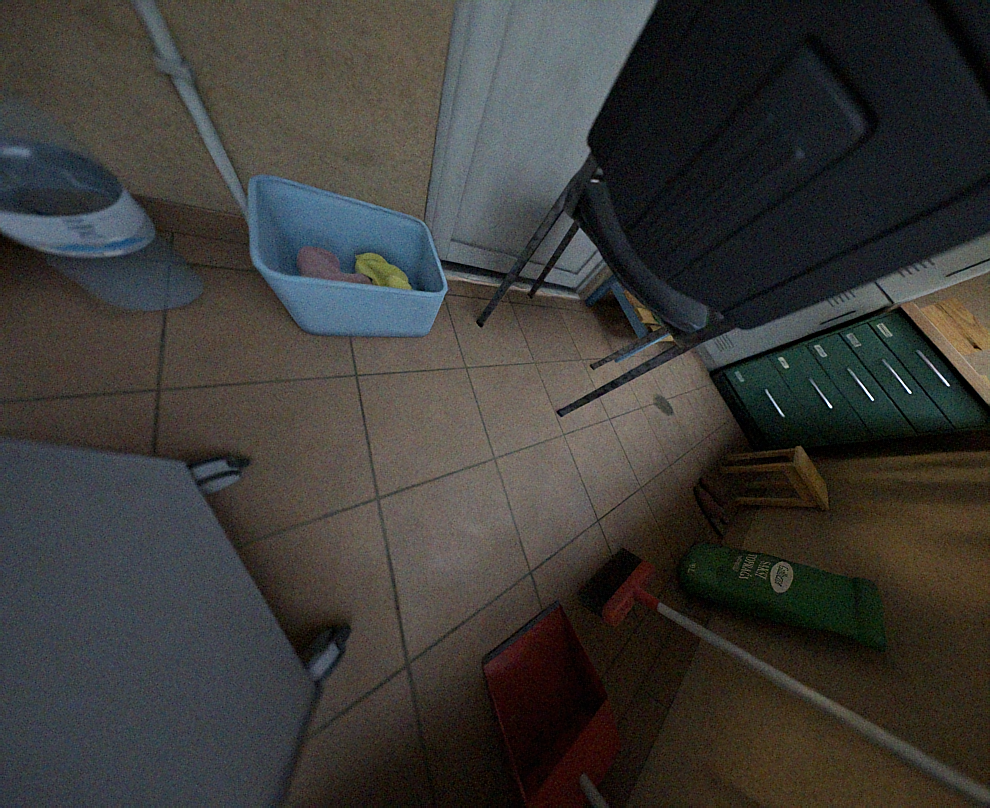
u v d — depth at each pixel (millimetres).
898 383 1180
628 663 608
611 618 521
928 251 239
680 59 260
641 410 1145
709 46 242
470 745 406
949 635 494
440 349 706
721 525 1061
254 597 292
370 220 560
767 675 374
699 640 662
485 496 597
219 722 184
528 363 876
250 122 386
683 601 789
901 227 236
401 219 582
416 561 474
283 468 430
